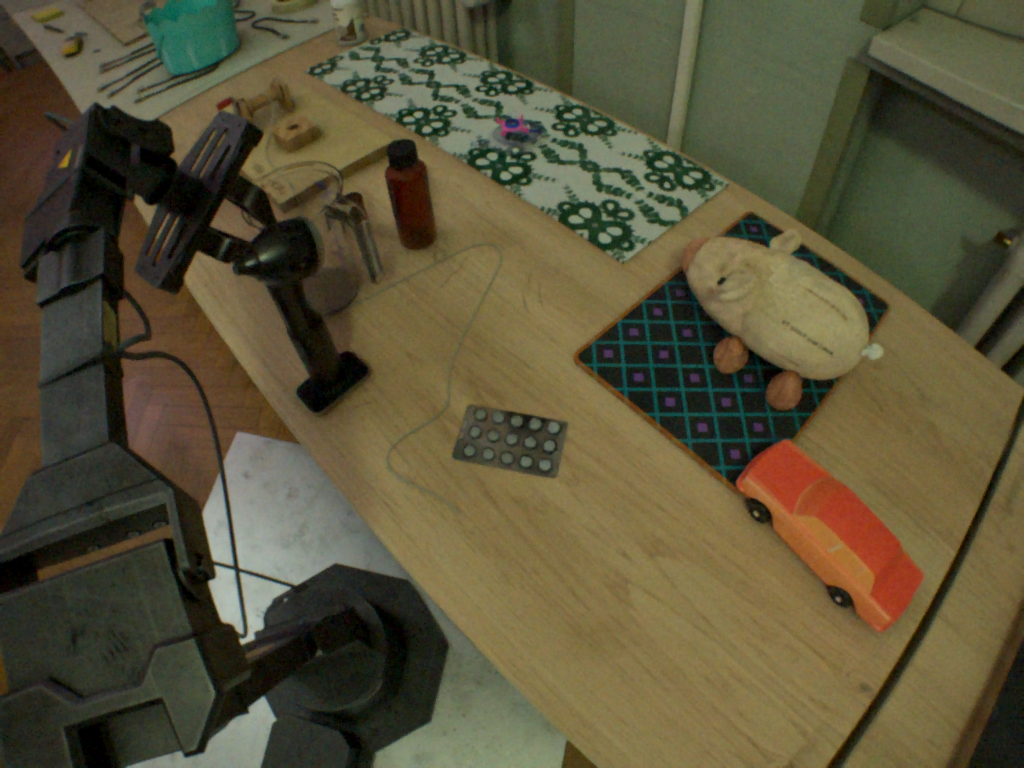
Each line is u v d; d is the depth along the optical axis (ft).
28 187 6.898
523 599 1.478
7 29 9.088
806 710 1.269
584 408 1.791
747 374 1.828
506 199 2.336
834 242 3.515
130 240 5.930
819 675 1.317
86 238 0.885
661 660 1.375
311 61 3.188
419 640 1.937
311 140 2.541
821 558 1.398
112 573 0.635
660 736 1.267
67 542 0.676
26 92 8.929
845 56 2.286
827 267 2.093
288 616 1.750
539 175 2.403
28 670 0.583
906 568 1.340
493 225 2.250
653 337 1.916
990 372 1.823
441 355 1.912
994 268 2.666
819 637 1.374
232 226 2.325
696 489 1.633
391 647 1.744
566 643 1.411
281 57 3.271
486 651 1.404
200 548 0.723
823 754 1.198
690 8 2.692
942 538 1.494
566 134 2.575
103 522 0.677
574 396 1.815
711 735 1.258
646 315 1.968
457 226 2.253
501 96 2.785
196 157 1.395
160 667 0.601
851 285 2.041
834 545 1.368
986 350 2.708
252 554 2.138
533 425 1.745
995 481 1.617
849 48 2.242
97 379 0.779
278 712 1.777
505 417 1.777
